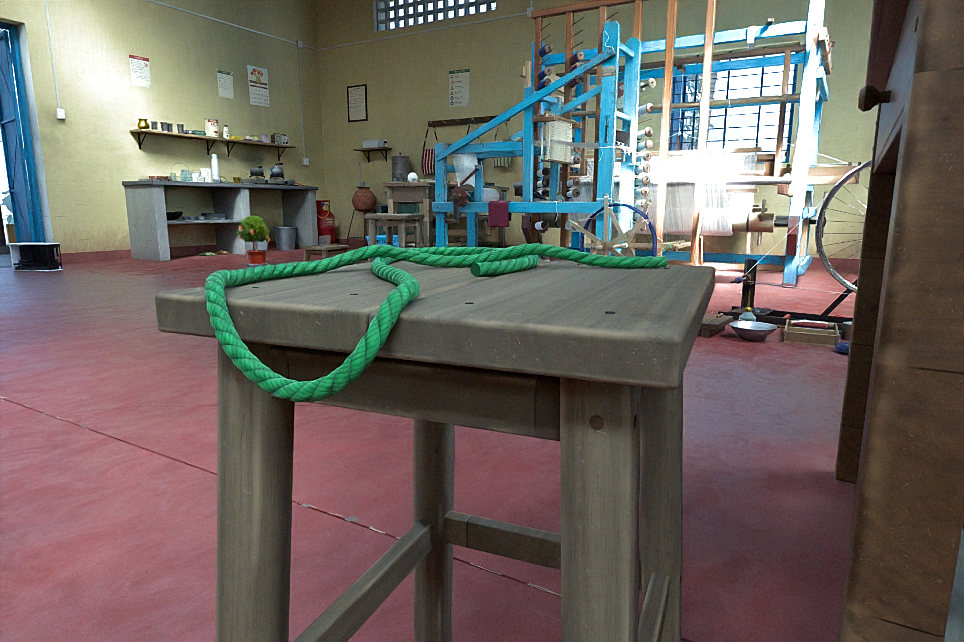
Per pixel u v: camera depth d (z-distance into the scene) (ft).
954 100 1.105
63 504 3.761
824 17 17.423
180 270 17.348
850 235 17.947
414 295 1.107
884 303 1.219
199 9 22.282
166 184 20.018
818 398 5.891
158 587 2.946
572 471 1.052
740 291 13.360
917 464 1.225
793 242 13.430
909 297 1.187
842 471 4.095
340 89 26.958
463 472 4.230
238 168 24.347
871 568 1.298
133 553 3.233
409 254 1.757
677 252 15.185
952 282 1.149
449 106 24.235
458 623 2.698
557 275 1.633
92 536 3.398
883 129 2.810
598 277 1.590
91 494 3.892
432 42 24.173
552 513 3.668
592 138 21.466
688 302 1.178
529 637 2.612
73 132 19.123
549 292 1.309
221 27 23.105
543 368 0.956
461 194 13.658
